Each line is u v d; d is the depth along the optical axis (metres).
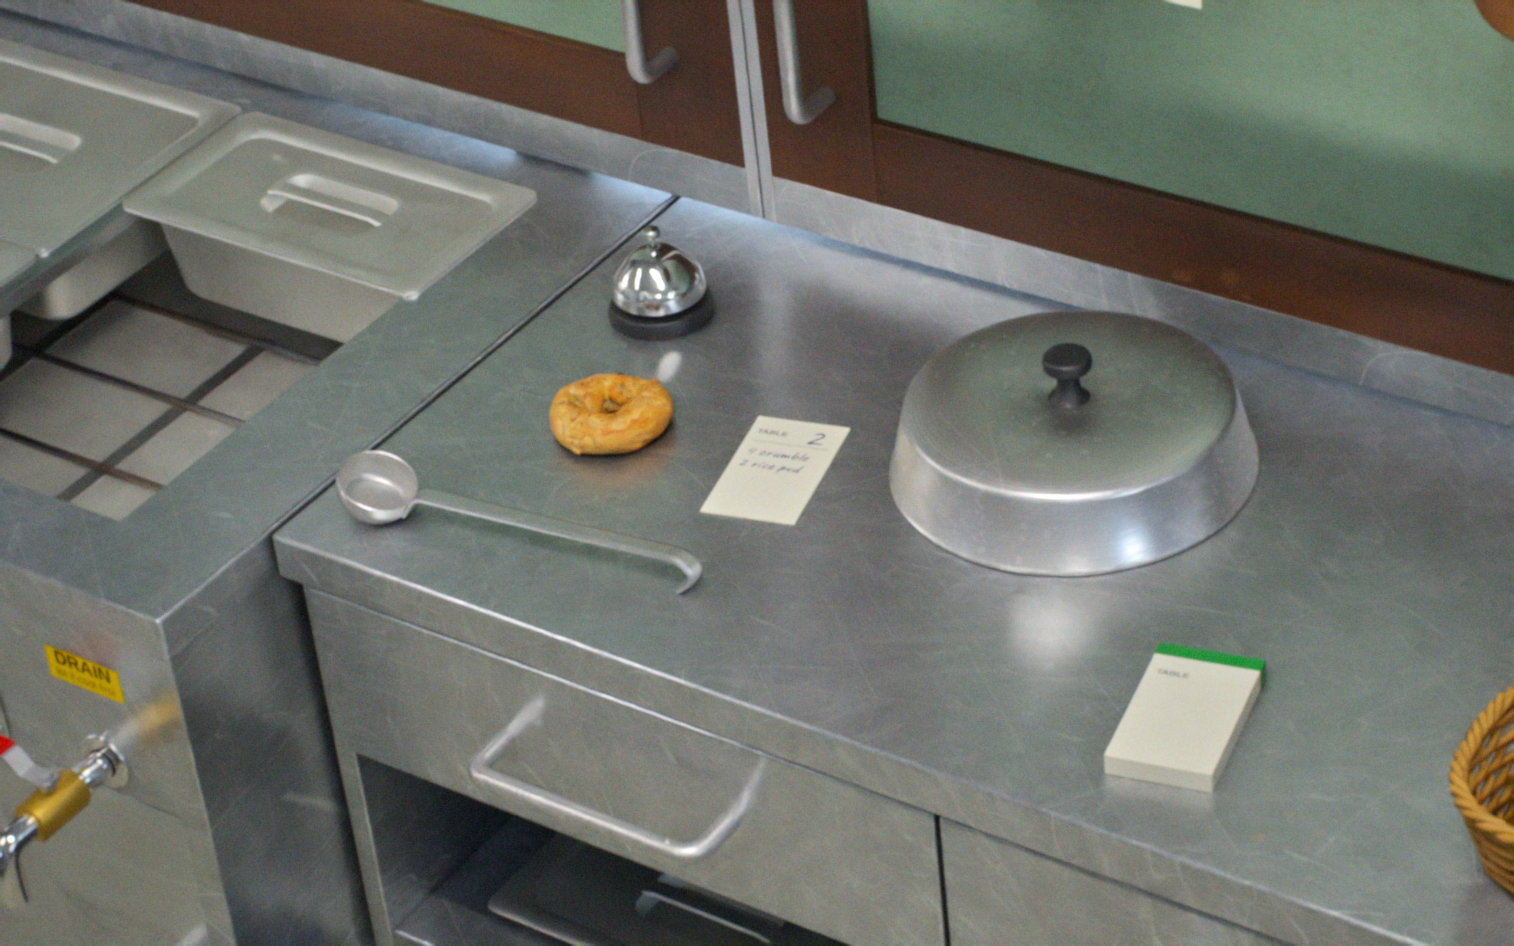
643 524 2.804
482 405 2.953
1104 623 2.655
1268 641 2.621
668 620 2.706
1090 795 2.507
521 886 3.067
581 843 3.110
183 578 2.804
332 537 2.828
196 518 2.865
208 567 2.812
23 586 2.844
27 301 3.288
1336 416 2.832
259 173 3.280
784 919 2.762
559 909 3.049
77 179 3.302
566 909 3.048
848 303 3.022
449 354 3.017
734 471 2.845
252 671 2.878
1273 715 2.556
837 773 2.602
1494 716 2.420
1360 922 2.384
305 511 2.859
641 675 2.670
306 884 3.009
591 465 2.873
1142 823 2.479
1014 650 2.640
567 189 3.209
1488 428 2.801
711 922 3.042
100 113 3.395
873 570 2.731
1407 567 2.674
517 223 3.171
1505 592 2.640
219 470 2.915
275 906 2.982
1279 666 2.598
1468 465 2.766
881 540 2.760
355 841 3.032
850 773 2.593
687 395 2.937
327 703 2.951
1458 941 2.361
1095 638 2.642
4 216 3.262
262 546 2.843
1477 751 2.406
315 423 2.955
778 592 2.720
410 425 2.940
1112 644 2.635
